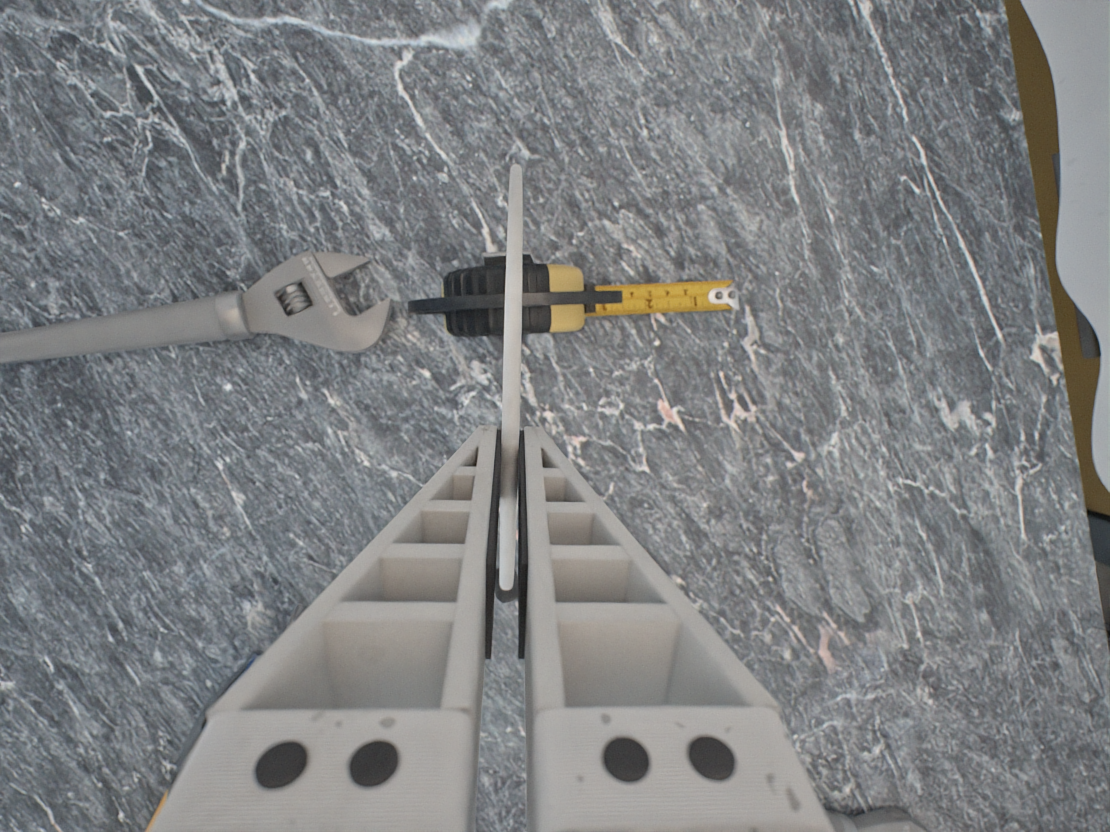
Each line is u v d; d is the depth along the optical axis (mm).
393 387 336
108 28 300
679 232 335
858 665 383
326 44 308
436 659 74
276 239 321
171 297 321
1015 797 406
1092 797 411
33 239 312
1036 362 362
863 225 342
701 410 351
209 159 312
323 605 73
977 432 365
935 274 349
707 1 318
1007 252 350
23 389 323
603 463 352
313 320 314
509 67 316
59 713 350
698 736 58
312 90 311
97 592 341
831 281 345
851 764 393
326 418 336
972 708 394
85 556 338
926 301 351
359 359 333
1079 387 557
